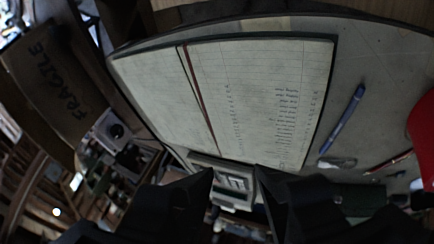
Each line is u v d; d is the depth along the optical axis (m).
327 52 0.130
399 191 0.248
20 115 0.168
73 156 0.330
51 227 1.307
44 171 0.556
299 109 0.195
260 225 1.406
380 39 0.101
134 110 0.437
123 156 3.343
